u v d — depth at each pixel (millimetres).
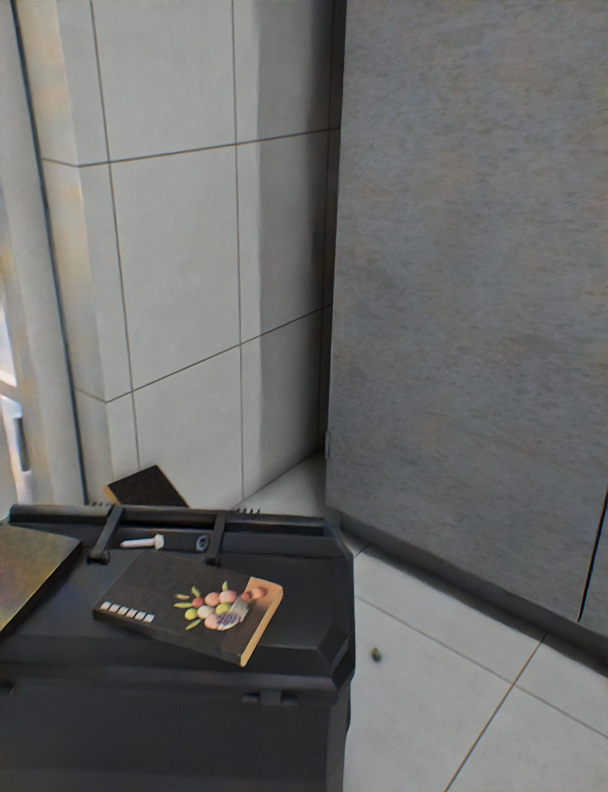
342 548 916
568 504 1005
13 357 1133
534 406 986
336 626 790
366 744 977
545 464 1006
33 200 1010
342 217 1078
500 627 1168
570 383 945
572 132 847
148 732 827
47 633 771
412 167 982
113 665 781
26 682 783
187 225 1128
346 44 985
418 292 1039
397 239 1032
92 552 865
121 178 1008
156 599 792
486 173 922
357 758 959
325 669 766
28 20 914
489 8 861
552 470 1002
